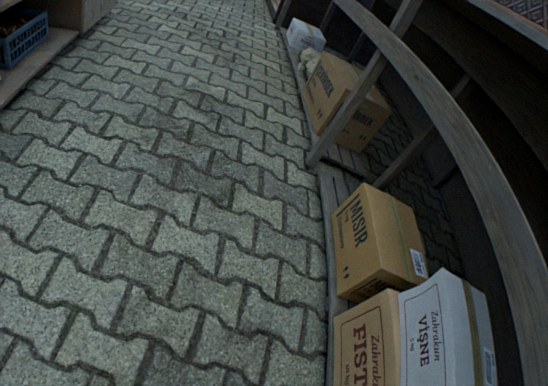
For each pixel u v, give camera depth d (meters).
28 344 0.773
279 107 1.466
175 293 0.873
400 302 0.575
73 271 0.889
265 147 1.264
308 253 0.982
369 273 0.717
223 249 0.967
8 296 0.834
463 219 1.043
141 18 1.963
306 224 1.047
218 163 1.172
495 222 0.272
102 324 0.813
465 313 0.399
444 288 0.437
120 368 0.754
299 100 1.552
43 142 1.168
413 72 0.530
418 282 0.653
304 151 1.290
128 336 0.804
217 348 0.793
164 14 2.063
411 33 1.194
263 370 0.766
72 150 1.153
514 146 0.528
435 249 1.049
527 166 0.468
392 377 0.494
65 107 1.290
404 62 0.568
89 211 1.007
